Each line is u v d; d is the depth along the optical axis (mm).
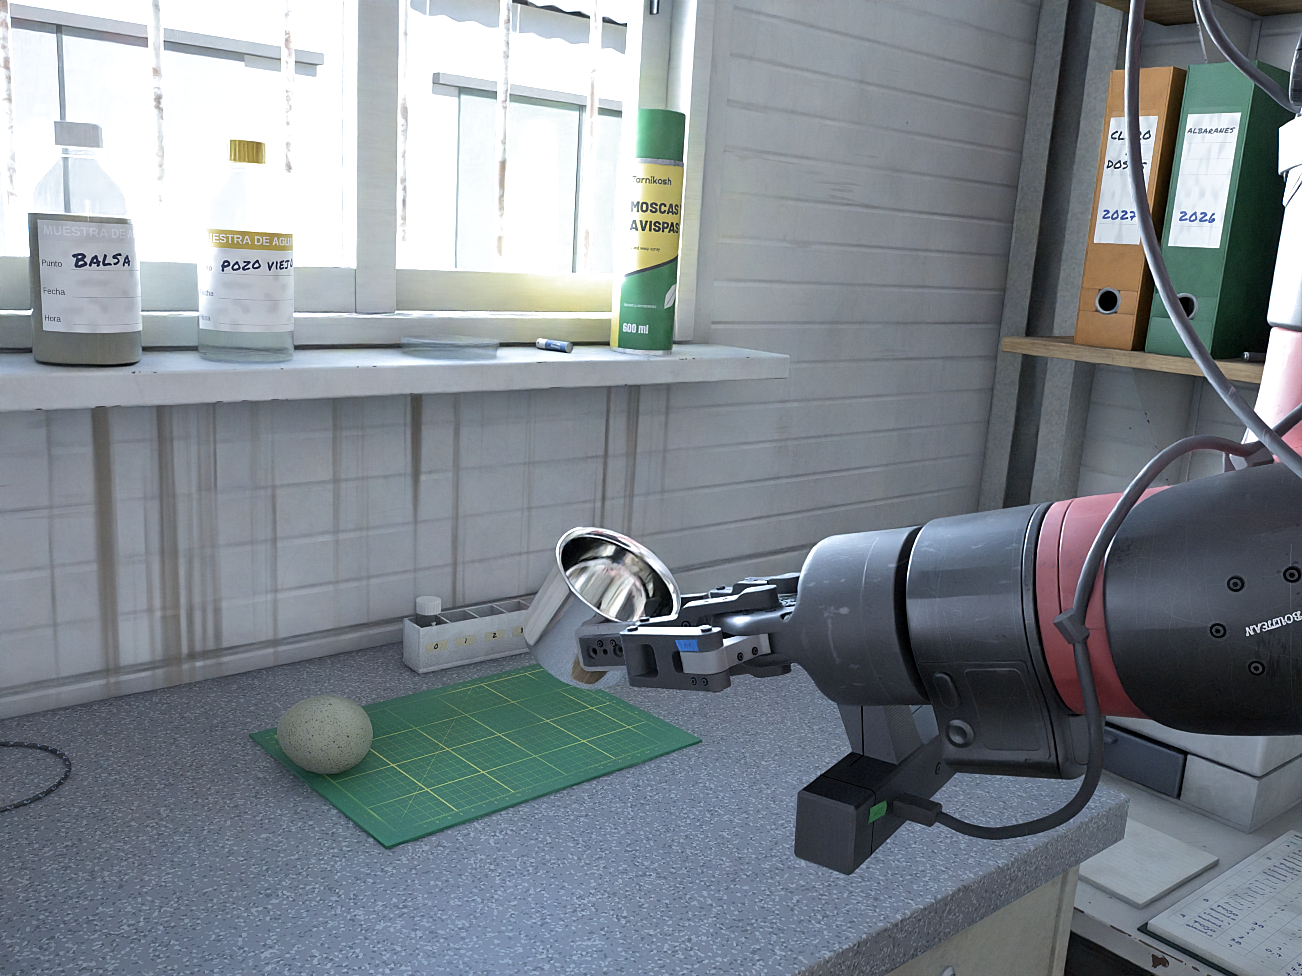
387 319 1086
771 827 847
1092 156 1624
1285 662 374
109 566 978
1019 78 1668
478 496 1207
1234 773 1208
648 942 699
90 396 820
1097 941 1031
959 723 455
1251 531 382
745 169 1357
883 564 470
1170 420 1576
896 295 1585
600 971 668
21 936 667
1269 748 1190
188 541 1018
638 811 858
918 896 767
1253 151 1268
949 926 784
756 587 524
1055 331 1692
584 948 689
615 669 551
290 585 1090
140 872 739
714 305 1369
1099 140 1614
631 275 1170
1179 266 1314
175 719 965
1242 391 1559
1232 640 380
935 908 767
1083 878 1090
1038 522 438
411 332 1105
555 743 958
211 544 1032
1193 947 981
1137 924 1024
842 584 476
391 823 814
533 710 1022
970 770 464
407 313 1140
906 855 819
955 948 867
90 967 644
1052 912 962
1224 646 381
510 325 1176
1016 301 1735
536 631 582
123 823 797
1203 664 387
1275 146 1304
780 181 1398
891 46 1478
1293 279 494
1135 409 1674
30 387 794
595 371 1109
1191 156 1292
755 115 1350
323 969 655
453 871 763
